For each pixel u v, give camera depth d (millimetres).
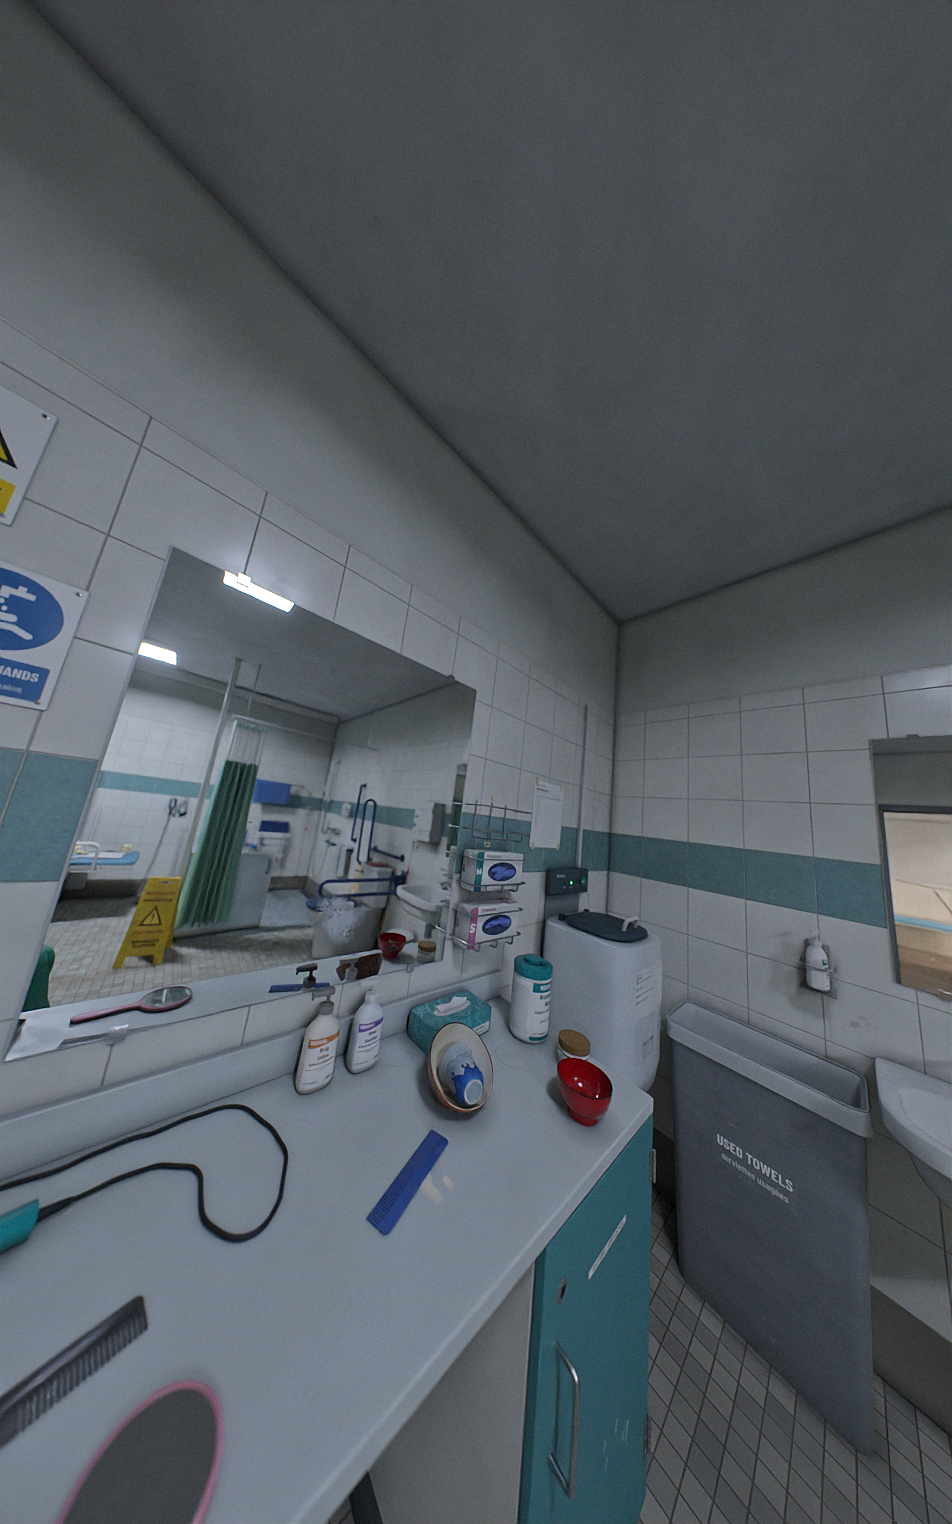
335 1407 336
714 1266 1041
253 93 626
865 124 587
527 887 1327
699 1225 1082
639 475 1199
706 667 1641
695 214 691
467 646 1180
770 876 1312
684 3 519
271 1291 408
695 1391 868
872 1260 979
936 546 1177
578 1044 860
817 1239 906
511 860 1133
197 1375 344
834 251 713
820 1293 887
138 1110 576
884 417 964
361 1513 651
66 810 551
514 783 1309
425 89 604
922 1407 882
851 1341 841
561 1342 521
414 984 965
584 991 1150
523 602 1418
